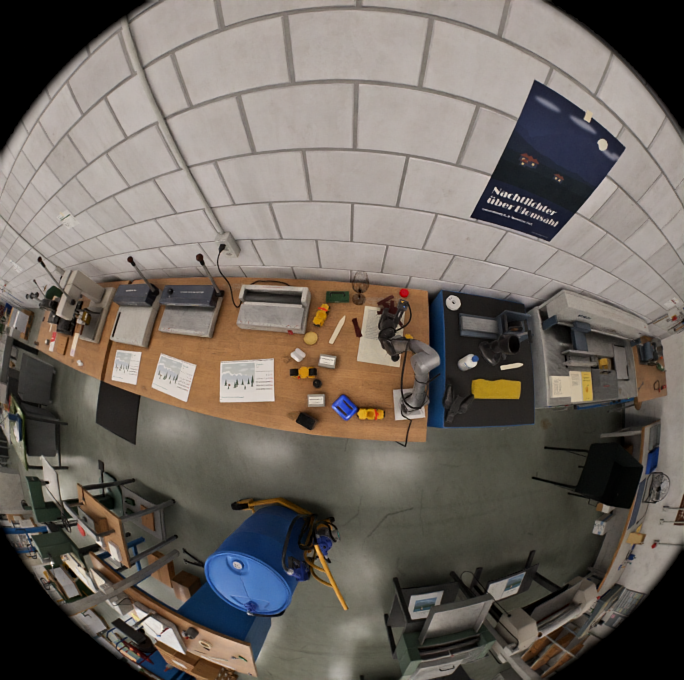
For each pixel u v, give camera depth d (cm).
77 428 168.2
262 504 153.7
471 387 106.9
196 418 185.4
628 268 65.6
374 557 150.0
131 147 42.3
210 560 77.6
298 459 178.1
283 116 46.4
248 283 129.7
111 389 188.3
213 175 65.1
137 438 174.9
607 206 44.7
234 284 129.7
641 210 34.2
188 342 118.8
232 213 85.3
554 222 64.9
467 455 177.8
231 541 92.5
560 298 100.9
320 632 113.9
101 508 82.8
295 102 42.1
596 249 67.1
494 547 145.6
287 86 37.3
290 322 114.1
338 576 142.9
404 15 15.0
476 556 144.1
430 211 78.4
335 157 61.0
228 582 71.8
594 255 70.9
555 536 138.7
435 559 146.7
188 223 88.8
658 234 35.2
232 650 48.0
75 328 121.7
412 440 105.0
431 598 116.2
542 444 176.5
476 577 132.0
